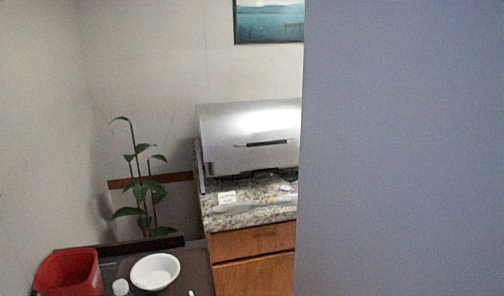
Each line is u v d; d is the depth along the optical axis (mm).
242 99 1803
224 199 1377
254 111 1434
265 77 1789
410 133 376
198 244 1046
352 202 535
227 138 1357
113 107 1647
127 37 1539
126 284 594
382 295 464
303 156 735
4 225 704
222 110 1420
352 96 499
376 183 459
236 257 1360
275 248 1395
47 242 933
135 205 1883
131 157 1395
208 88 1733
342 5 492
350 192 538
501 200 257
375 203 467
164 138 1776
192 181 1917
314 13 595
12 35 818
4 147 748
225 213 1297
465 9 271
